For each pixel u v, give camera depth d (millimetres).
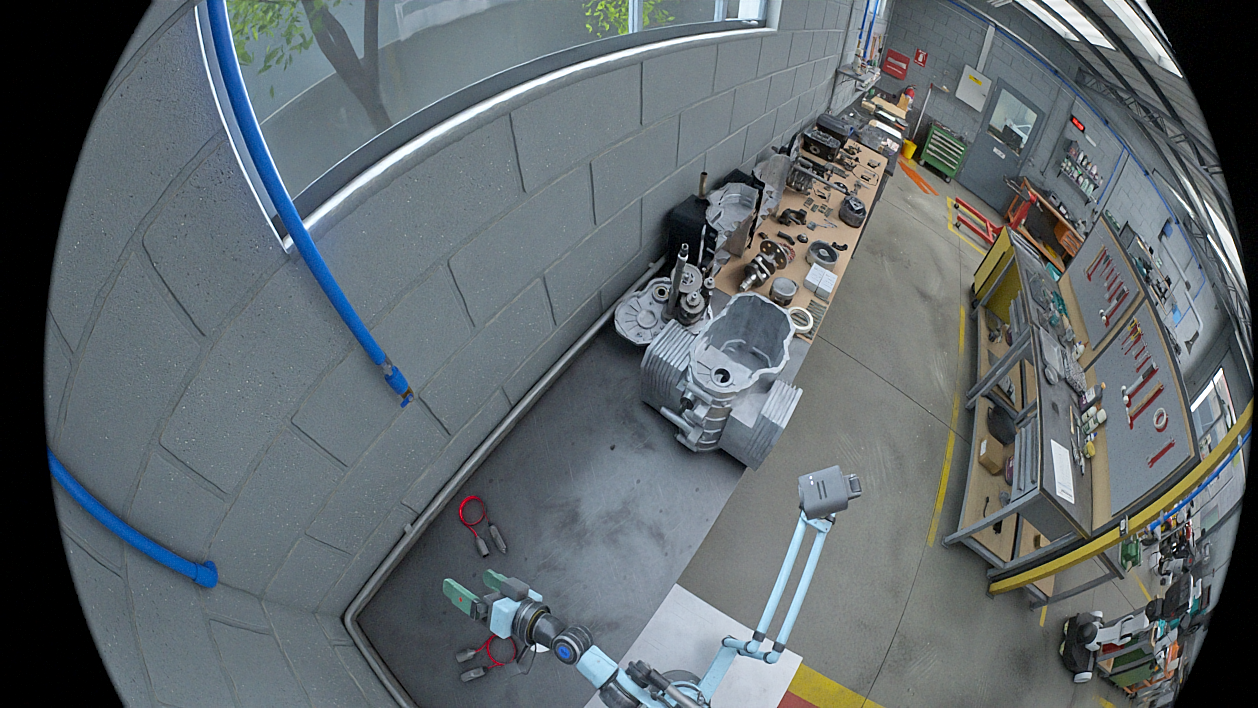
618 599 845
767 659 552
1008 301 2514
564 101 639
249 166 253
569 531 930
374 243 470
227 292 269
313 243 346
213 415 290
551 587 852
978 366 2329
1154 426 552
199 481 274
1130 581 1115
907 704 1303
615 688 421
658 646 830
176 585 183
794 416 2252
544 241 824
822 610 1655
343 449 569
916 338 2634
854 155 2173
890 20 3510
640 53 714
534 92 569
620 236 1080
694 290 1083
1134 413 747
